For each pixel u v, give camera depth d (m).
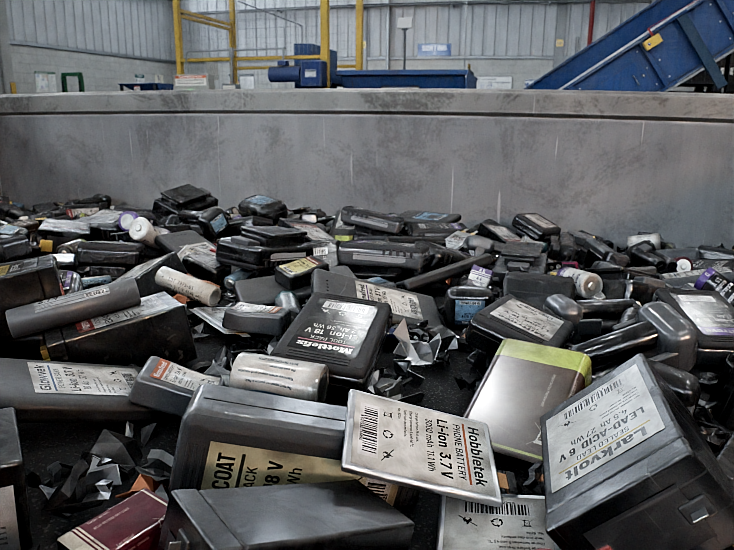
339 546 0.230
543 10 14.057
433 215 1.197
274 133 1.399
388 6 14.791
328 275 0.589
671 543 0.224
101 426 0.355
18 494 0.239
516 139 1.263
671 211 1.218
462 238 1.022
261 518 0.225
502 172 1.290
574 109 1.205
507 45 14.511
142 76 15.334
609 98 1.182
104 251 0.693
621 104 1.179
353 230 1.131
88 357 0.407
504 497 0.294
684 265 0.912
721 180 1.176
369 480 0.300
